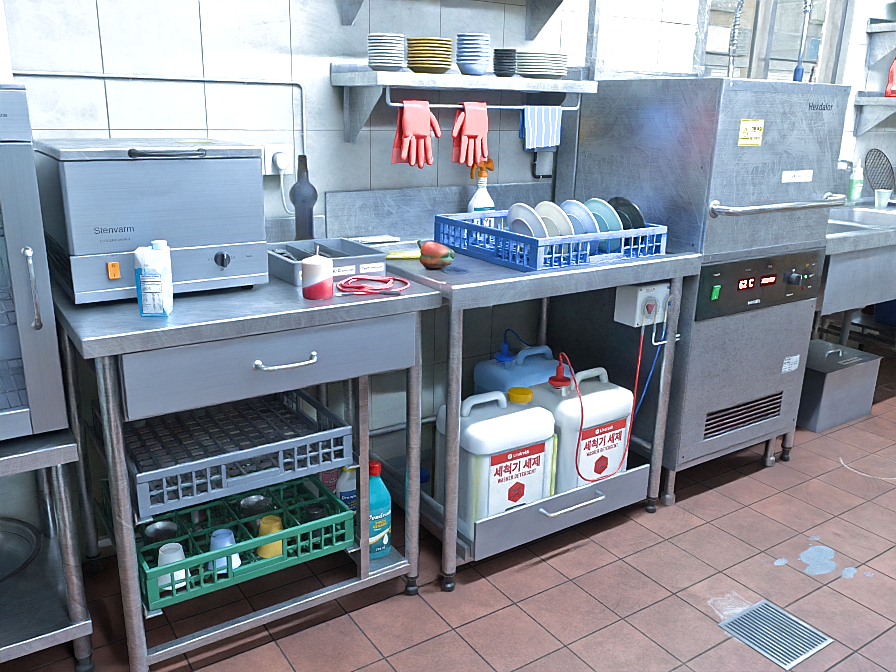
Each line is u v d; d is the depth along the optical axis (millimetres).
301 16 2146
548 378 2530
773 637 1946
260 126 2159
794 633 1960
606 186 2573
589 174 2631
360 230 2399
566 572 2201
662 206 2389
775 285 2530
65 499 1645
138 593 1638
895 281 3009
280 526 1870
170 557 1725
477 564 2230
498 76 2367
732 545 2357
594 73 2579
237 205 1723
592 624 1981
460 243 2292
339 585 1953
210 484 1735
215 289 1807
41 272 1528
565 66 2455
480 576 2173
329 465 1844
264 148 2140
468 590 2109
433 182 2522
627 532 2416
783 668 1838
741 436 2652
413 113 2110
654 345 2491
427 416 2756
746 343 2528
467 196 2592
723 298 2390
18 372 1872
